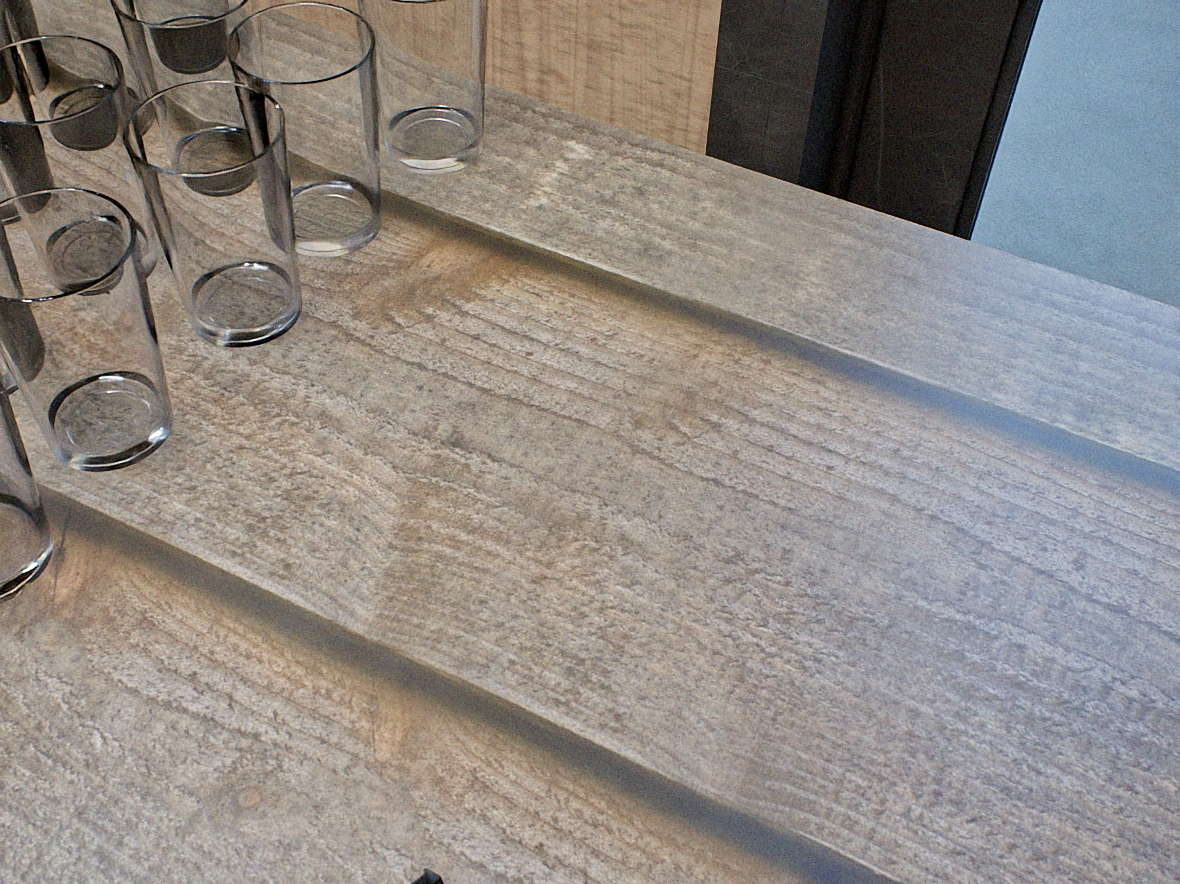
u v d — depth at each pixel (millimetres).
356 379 624
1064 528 574
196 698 513
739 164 1034
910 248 692
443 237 691
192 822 481
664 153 741
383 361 632
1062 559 563
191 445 596
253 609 540
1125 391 628
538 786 492
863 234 698
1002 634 539
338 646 529
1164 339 651
